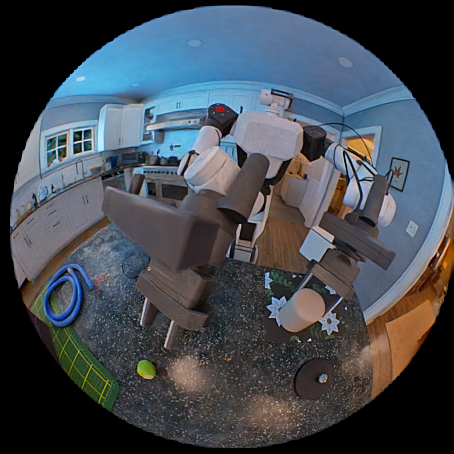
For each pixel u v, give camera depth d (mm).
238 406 71
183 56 604
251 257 774
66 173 911
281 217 2913
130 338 142
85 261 240
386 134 514
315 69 569
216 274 335
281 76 1011
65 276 149
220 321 227
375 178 131
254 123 355
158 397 58
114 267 271
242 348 181
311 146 409
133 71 565
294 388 94
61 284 128
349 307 246
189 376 117
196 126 1862
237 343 189
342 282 170
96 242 321
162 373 107
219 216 143
